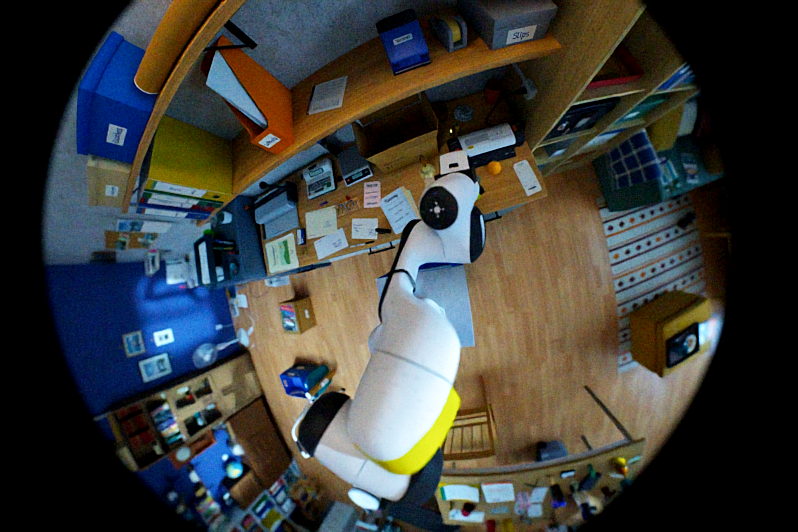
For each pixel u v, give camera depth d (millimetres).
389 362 185
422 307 239
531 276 1399
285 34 384
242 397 2130
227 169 662
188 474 1046
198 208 662
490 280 1518
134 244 1144
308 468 2222
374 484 141
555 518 509
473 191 354
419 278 839
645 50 246
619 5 127
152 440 895
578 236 1262
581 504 390
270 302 2385
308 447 169
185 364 1782
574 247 1273
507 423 1349
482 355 1501
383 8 380
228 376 2090
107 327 1048
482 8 277
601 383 1063
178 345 1795
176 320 1890
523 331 1393
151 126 270
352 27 423
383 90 452
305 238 1098
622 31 154
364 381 185
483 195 789
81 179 370
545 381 1275
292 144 553
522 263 1431
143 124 266
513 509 648
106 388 801
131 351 1208
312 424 185
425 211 308
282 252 1165
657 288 927
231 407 1909
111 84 160
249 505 1265
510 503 667
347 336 1960
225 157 659
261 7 287
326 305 2057
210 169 585
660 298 861
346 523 1600
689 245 787
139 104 227
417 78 421
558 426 1158
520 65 542
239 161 663
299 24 369
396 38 358
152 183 391
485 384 1467
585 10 196
